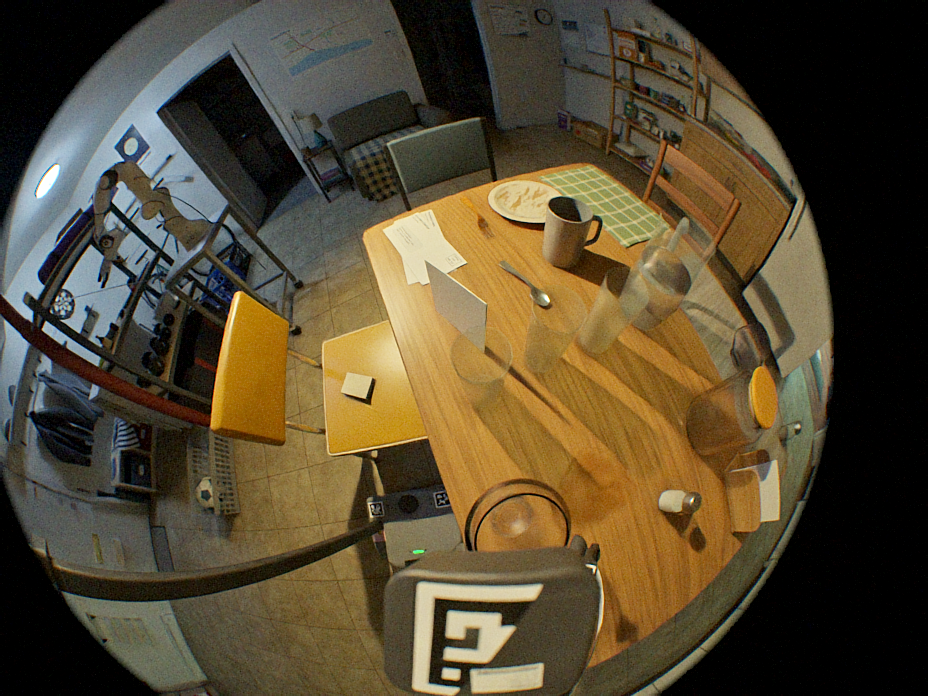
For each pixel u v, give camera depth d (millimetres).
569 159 1702
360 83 1538
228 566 265
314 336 1538
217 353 1511
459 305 370
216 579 215
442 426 381
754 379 109
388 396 715
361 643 686
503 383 382
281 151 3652
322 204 2340
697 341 284
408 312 489
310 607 825
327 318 1570
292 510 1097
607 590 187
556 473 302
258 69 1063
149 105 711
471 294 316
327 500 1081
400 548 776
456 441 365
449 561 53
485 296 457
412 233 585
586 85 1361
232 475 1253
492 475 329
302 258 1968
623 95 1049
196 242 945
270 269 2068
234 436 435
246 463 1290
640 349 327
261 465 1257
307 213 2351
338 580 882
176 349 1136
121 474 1240
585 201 492
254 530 1087
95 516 702
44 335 281
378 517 851
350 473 1114
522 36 1081
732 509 122
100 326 1455
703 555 122
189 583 169
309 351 1498
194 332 1680
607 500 257
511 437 344
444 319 460
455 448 361
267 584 918
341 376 789
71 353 450
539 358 380
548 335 391
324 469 1155
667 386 285
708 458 202
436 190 1880
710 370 254
